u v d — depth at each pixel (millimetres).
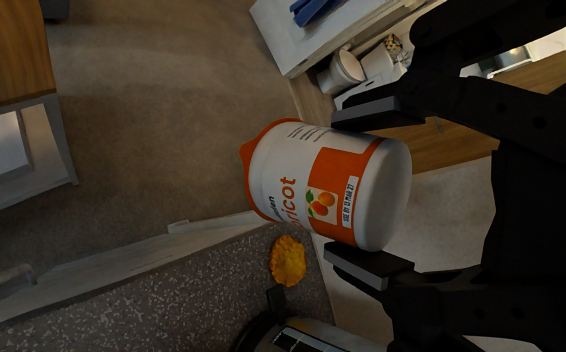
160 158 1116
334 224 91
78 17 937
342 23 1455
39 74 266
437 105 59
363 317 341
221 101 1457
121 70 1067
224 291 269
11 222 641
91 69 963
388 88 80
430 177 245
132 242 942
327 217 92
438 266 250
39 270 674
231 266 284
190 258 258
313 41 1648
